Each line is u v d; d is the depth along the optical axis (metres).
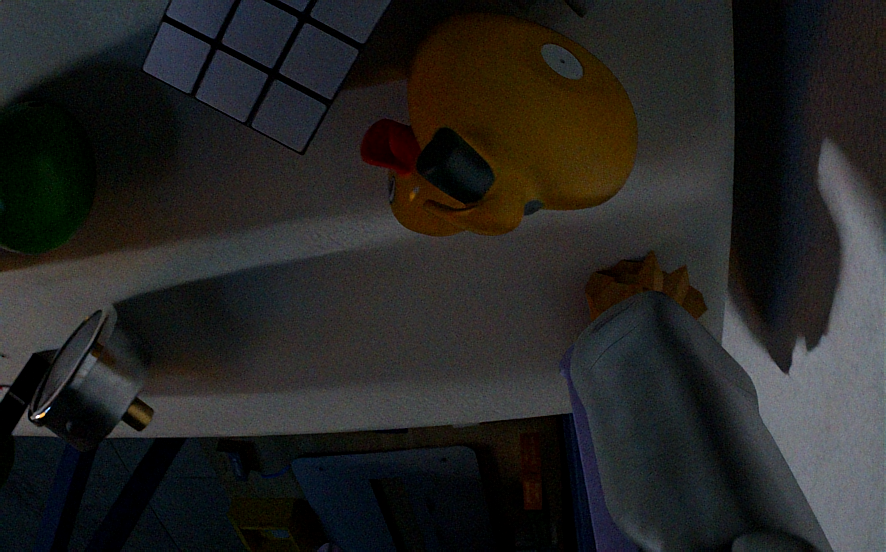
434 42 0.200
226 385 0.334
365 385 0.328
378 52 0.246
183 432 0.356
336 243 0.289
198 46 0.189
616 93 0.209
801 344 0.307
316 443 0.921
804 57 0.260
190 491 1.527
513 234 0.283
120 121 0.263
